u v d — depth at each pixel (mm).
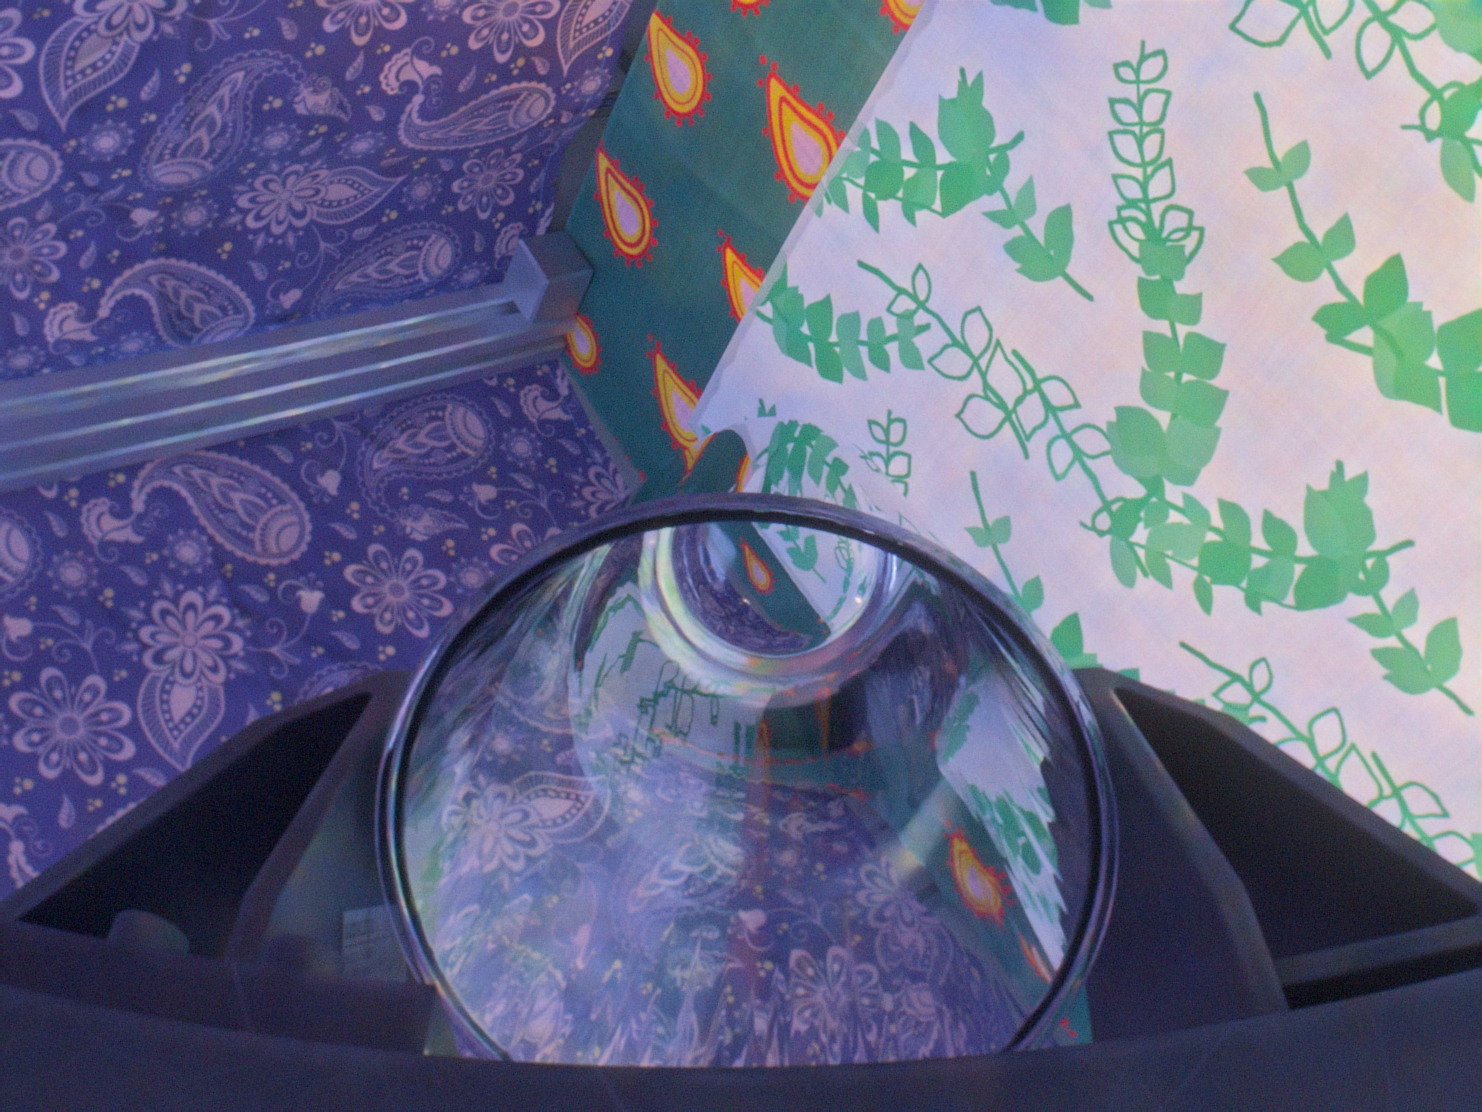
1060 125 393
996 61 408
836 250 461
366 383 513
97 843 75
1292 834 91
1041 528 405
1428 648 315
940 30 423
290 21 420
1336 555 334
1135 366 378
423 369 534
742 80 491
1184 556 368
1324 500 337
